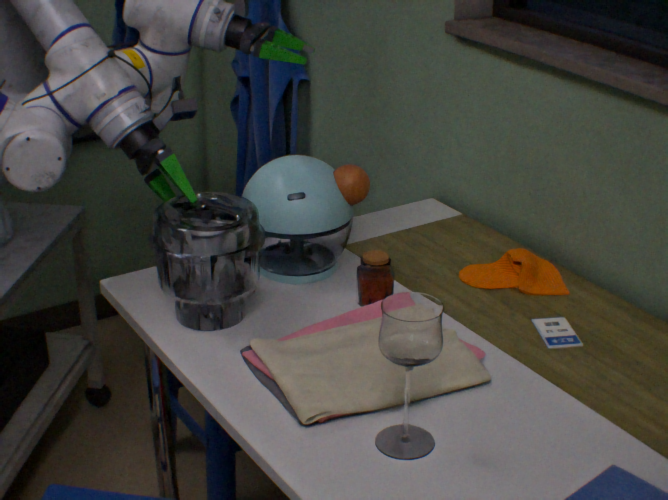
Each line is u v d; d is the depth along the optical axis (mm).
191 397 2701
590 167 1705
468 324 1606
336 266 1782
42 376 2376
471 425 1351
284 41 1801
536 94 1779
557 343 1542
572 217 1774
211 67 2917
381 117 2223
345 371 1417
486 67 1879
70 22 1731
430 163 2106
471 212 2025
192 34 1737
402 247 1874
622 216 1666
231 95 2844
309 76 2448
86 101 1548
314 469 1260
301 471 1256
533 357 1512
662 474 1241
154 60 1775
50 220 2334
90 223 2962
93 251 3003
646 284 1651
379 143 2254
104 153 2903
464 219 1999
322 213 1666
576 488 1221
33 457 2424
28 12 1752
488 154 1936
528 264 1739
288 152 2629
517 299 1686
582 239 1764
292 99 2463
